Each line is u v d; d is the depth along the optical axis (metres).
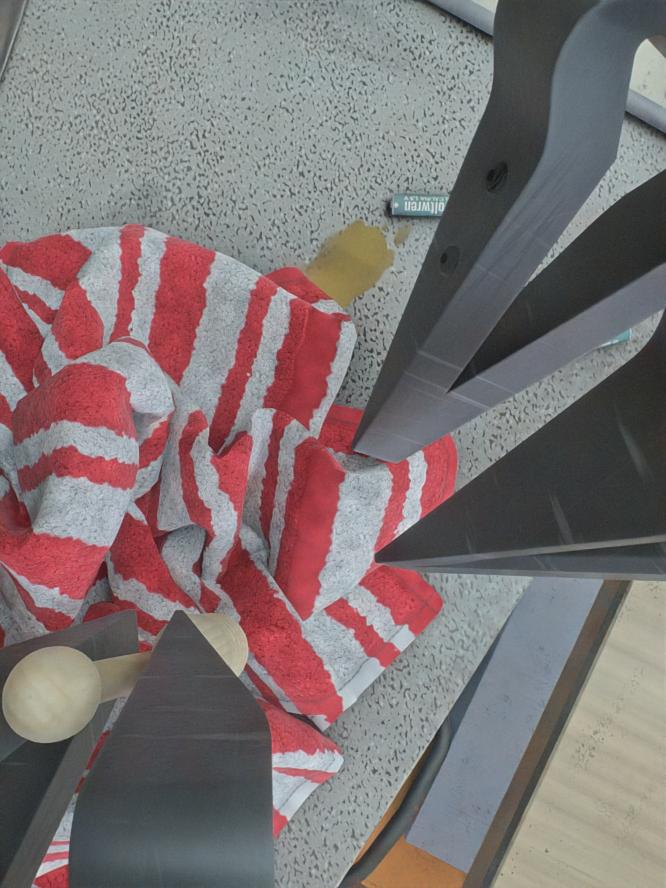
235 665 0.175
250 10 0.375
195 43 0.375
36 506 0.288
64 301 0.306
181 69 0.373
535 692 0.950
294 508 0.298
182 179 0.366
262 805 0.066
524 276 0.098
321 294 0.347
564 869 0.365
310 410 0.327
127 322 0.339
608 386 0.070
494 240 0.092
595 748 0.371
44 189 0.369
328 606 0.333
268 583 0.310
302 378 0.326
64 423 0.262
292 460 0.296
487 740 0.946
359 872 0.404
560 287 0.111
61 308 0.306
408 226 0.357
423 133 0.362
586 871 0.365
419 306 0.106
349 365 0.350
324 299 0.347
